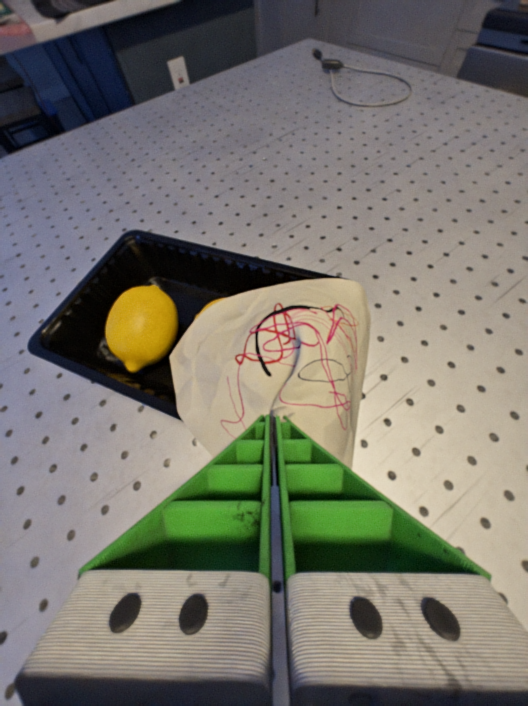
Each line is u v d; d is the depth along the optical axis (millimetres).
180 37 917
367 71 447
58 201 342
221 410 133
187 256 224
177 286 252
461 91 389
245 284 221
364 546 58
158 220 304
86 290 208
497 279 224
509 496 155
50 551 159
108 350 224
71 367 171
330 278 187
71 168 381
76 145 415
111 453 183
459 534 146
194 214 304
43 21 703
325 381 113
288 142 362
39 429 196
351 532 57
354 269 243
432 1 1379
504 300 214
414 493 156
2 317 253
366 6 1618
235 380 130
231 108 429
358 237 263
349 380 135
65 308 197
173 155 373
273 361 124
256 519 57
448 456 164
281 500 58
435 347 199
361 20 1679
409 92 401
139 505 166
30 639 140
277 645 131
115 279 226
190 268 234
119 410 198
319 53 488
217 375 139
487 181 286
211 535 59
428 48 1492
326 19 1836
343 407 126
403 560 54
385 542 57
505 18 437
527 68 446
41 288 268
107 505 173
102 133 427
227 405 131
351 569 60
